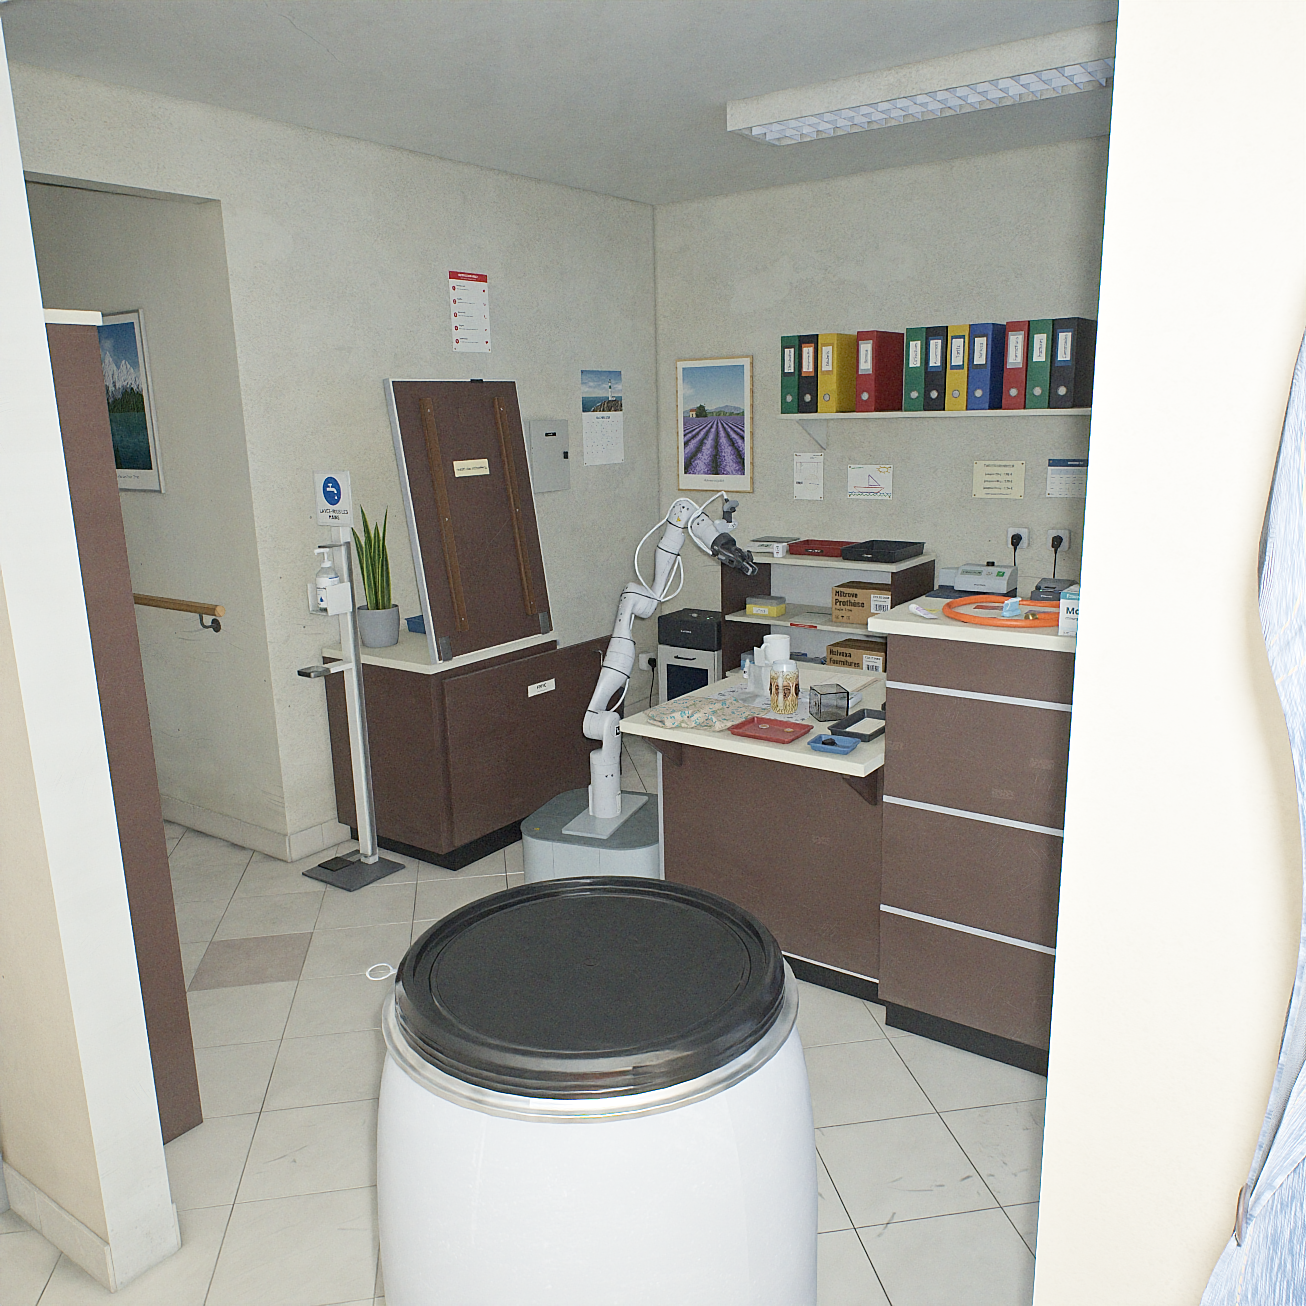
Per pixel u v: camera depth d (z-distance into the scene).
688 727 2.800
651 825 3.336
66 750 1.802
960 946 2.554
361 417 3.911
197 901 3.586
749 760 2.895
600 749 3.350
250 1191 2.237
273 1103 2.522
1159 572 0.719
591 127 3.701
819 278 4.738
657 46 2.885
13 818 1.844
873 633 4.466
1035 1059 2.554
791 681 2.865
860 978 2.887
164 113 3.208
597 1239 1.004
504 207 4.365
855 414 4.445
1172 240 0.677
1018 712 2.361
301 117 3.487
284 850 3.874
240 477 3.605
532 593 3.884
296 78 3.082
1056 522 4.360
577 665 4.113
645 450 5.316
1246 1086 0.752
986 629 2.256
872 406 4.401
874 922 2.770
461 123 3.608
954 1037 2.668
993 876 2.471
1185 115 0.659
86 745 1.828
